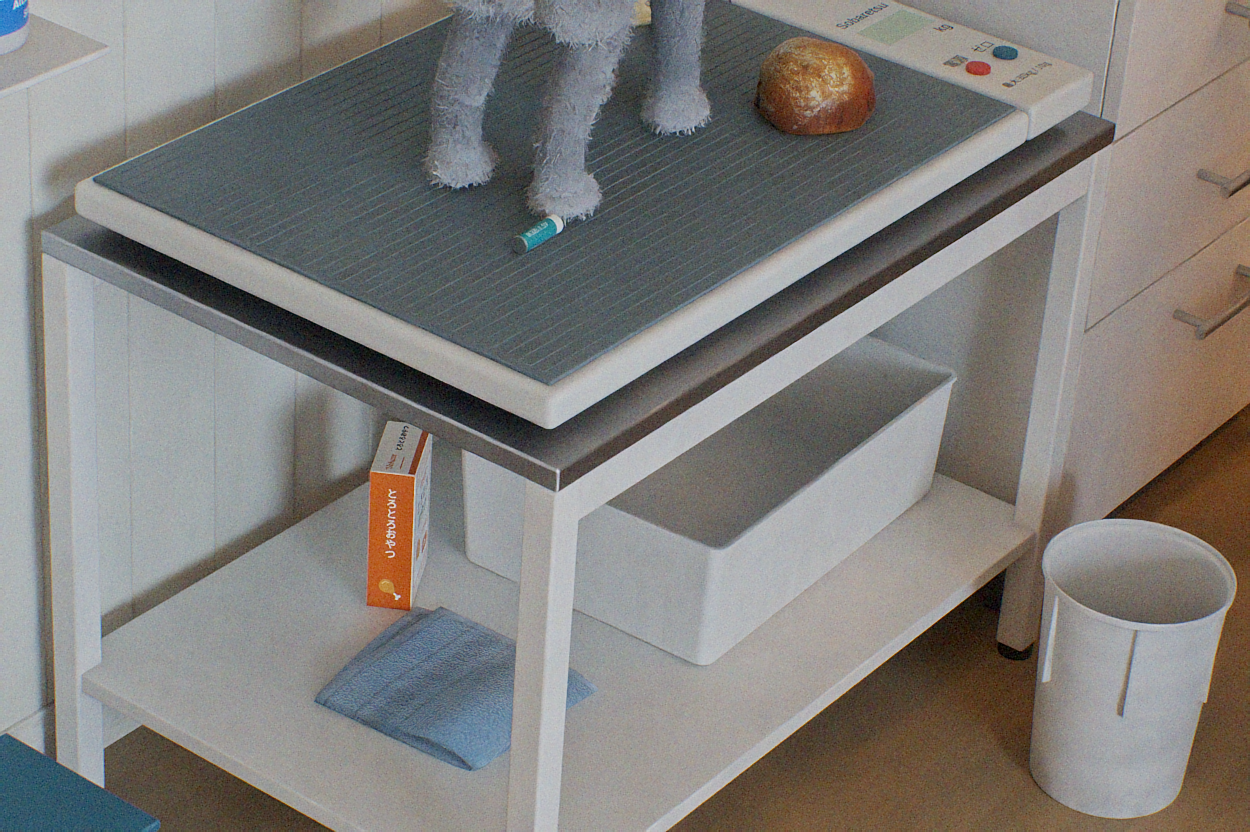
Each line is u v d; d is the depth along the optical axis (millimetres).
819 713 3073
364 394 2437
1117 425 3187
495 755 2723
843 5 2956
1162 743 2924
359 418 3098
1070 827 2950
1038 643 3196
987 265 3083
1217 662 3189
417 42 2829
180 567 2955
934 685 3124
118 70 2647
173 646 2840
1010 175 2794
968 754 3034
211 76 2744
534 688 2446
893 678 3130
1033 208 2831
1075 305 2967
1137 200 3032
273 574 2945
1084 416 3114
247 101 2794
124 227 2556
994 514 3111
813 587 2985
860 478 2978
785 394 3200
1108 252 3021
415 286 2458
